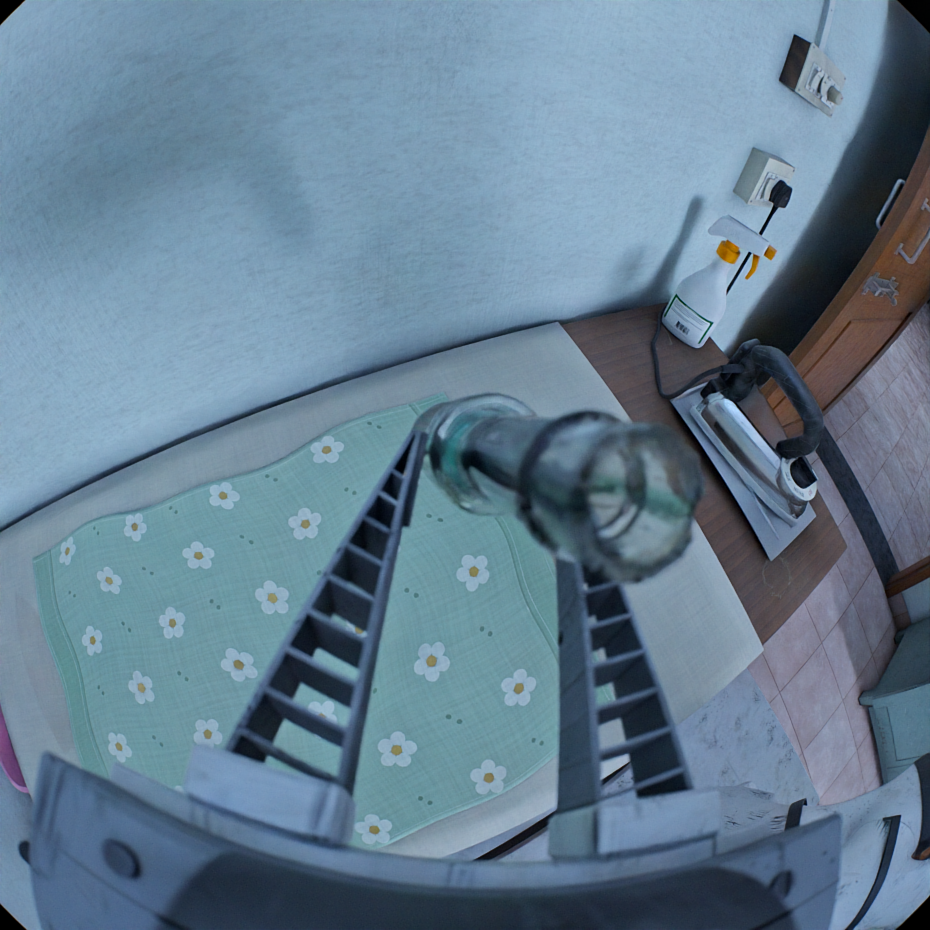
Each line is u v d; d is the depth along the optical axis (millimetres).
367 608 94
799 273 837
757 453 469
